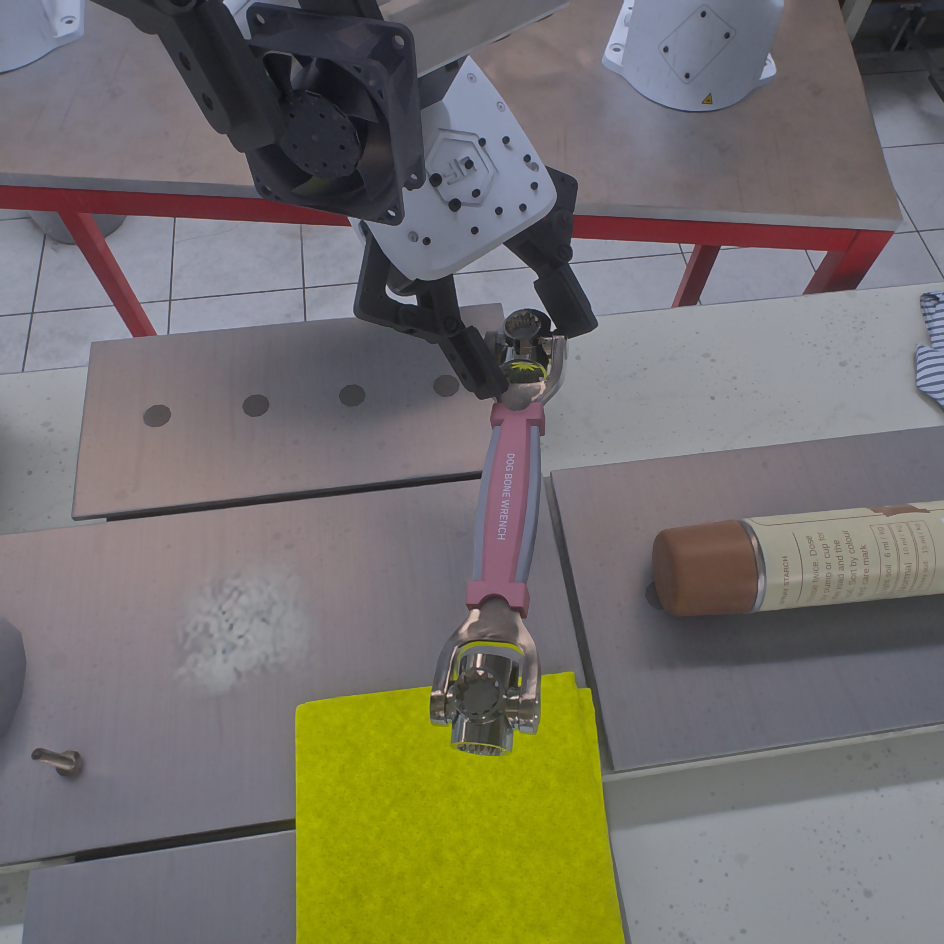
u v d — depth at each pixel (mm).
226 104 231
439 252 376
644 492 585
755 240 763
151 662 516
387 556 556
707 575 490
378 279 386
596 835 462
